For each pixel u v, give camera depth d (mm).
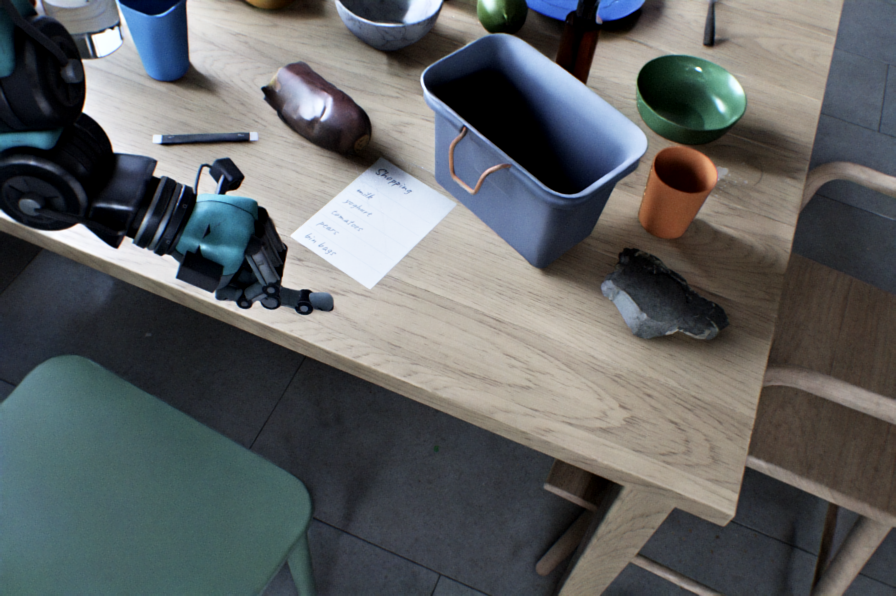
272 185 913
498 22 1053
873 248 1951
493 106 925
